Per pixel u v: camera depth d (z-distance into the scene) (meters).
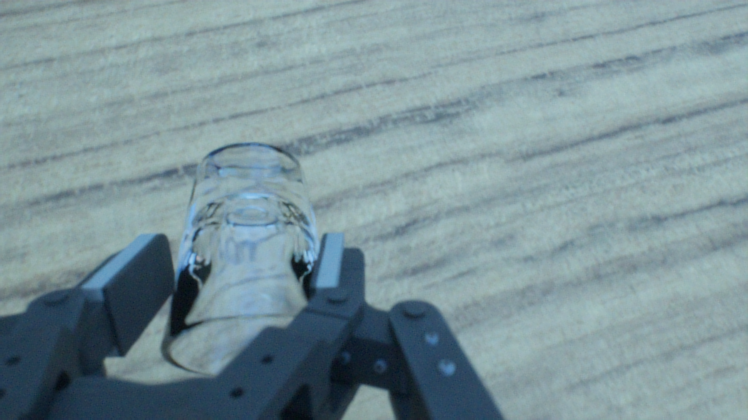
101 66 0.330
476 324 0.281
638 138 0.345
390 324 0.106
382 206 0.306
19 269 0.271
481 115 0.341
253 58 0.343
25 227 0.281
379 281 0.286
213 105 0.325
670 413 0.271
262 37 0.352
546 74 0.361
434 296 0.286
